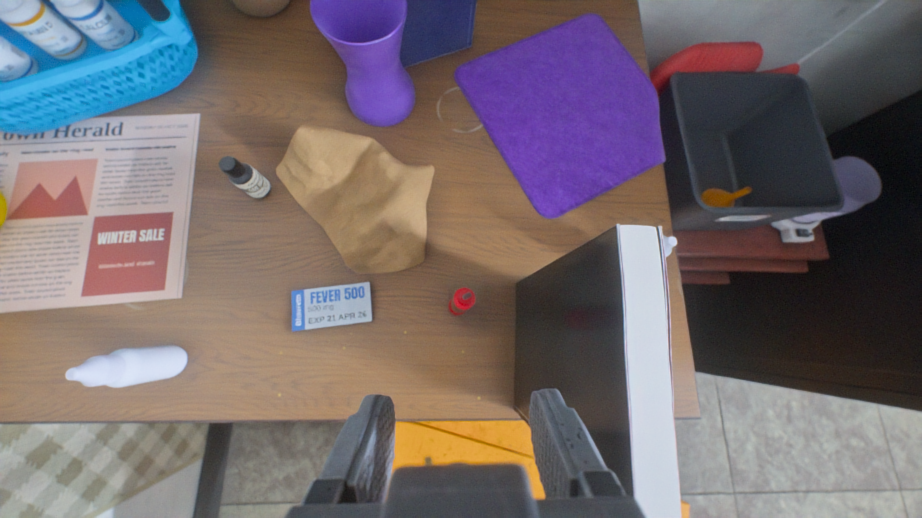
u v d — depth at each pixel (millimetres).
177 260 340
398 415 320
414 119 399
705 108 546
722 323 815
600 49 440
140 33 397
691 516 982
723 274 761
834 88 687
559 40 439
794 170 496
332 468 100
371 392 324
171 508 754
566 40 440
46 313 321
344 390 323
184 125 376
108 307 326
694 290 907
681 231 563
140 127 372
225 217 355
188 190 359
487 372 335
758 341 722
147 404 309
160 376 291
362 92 354
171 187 358
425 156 388
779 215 467
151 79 383
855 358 554
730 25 548
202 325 328
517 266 364
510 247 368
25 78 299
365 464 104
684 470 1011
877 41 575
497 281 358
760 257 567
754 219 487
